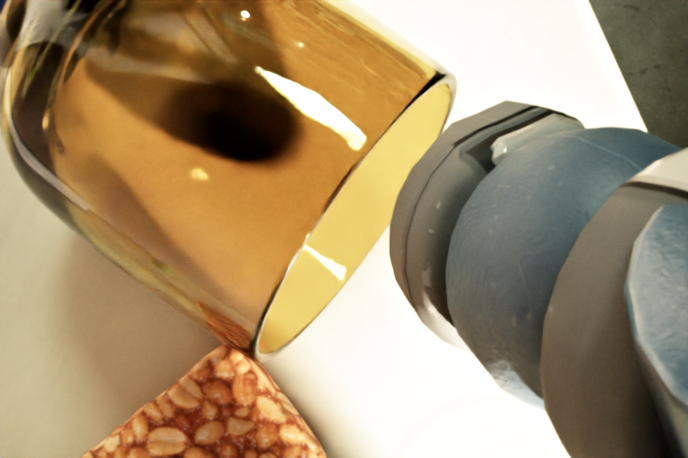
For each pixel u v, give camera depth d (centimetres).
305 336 19.5
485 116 6.3
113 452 18.1
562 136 5.3
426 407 19.1
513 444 18.9
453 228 5.7
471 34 19.7
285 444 17.9
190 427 18.0
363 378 19.3
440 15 19.8
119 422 19.7
